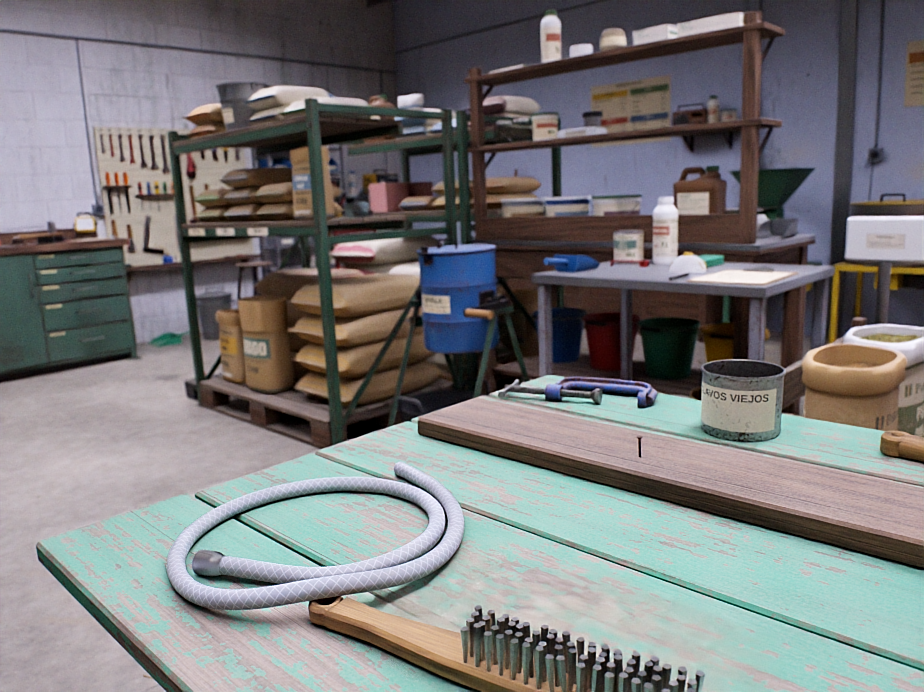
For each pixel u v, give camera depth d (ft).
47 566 2.120
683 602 1.720
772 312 17.392
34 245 15.506
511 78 10.752
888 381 5.181
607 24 19.059
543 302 8.023
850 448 2.664
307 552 2.065
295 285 12.280
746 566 1.869
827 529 1.945
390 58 24.719
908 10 14.274
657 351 10.561
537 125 10.474
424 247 9.100
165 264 19.304
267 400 11.413
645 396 3.279
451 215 11.249
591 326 11.268
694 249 8.895
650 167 18.956
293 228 9.959
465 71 22.776
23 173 17.019
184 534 2.088
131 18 18.397
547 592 1.795
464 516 2.252
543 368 8.191
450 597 1.793
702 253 8.832
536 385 3.770
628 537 2.063
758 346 6.410
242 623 1.712
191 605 1.798
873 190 15.363
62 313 16.165
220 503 2.426
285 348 11.781
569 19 19.833
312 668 1.533
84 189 18.080
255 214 10.994
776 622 1.617
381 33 24.325
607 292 18.091
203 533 2.168
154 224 19.382
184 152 11.798
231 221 12.047
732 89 17.088
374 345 10.890
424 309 9.511
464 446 2.882
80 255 16.308
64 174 17.701
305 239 14.189
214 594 1.731
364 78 24.023
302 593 1.679
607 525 2.145
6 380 15.594
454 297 9.178
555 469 2.571
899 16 14.406
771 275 6.874
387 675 1.501
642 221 9.347
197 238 12.595
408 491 2.361
